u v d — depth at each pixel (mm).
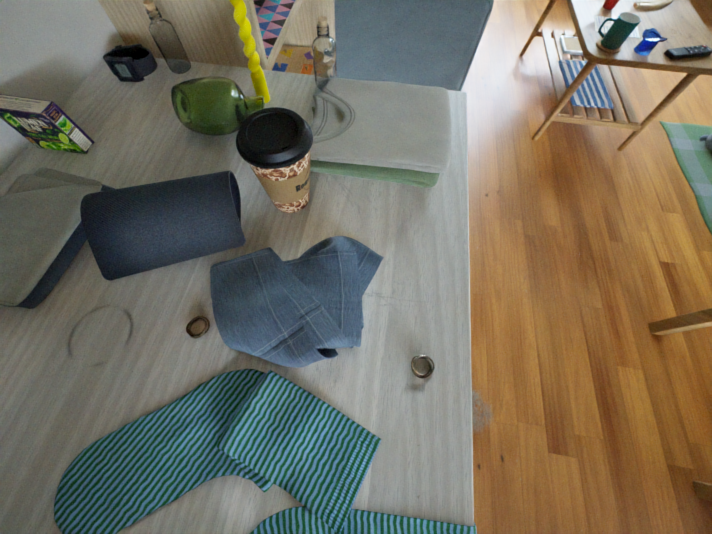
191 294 351
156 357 319
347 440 284
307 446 281
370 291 353
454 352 323
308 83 523
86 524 256
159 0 511
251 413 286
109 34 561
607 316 1154
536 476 928
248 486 270
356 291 330
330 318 308
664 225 1340
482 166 1490
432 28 1149
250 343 303
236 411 295
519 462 944
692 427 989
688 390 1039
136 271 353
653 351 1097
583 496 907
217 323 317
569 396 1029
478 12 1087
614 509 893
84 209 344
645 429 986
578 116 1425
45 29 459
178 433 286
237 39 549
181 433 286
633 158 1518
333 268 341
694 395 1032
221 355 320
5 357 318
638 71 1836
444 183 426
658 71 1837
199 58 595
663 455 954
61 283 356
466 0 1067
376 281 359
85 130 470
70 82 506
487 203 1389
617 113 1430
